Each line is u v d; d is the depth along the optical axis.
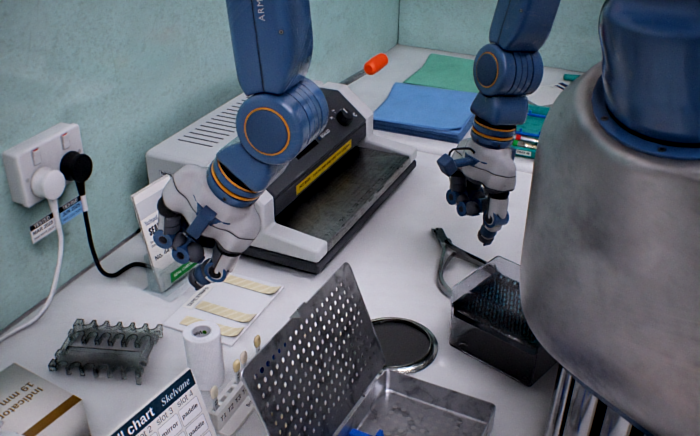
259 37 0.671
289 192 1.189
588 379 0.673
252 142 0.716
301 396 0.790
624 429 0.700
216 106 1.395
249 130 0.711
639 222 0.555
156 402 0.756
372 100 1.769
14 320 1.052
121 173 1.196
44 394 0.834
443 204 1.346
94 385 0.944
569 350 0.676
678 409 0.582
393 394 0.934
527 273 0.705
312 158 1.249
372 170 1.350
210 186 0.774
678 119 0.506
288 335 0.783
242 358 0.906
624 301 0.600
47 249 1.083
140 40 1.165
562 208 0.633
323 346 0.830
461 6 2.007
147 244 1.077
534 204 0.675
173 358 0.991
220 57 1.371
